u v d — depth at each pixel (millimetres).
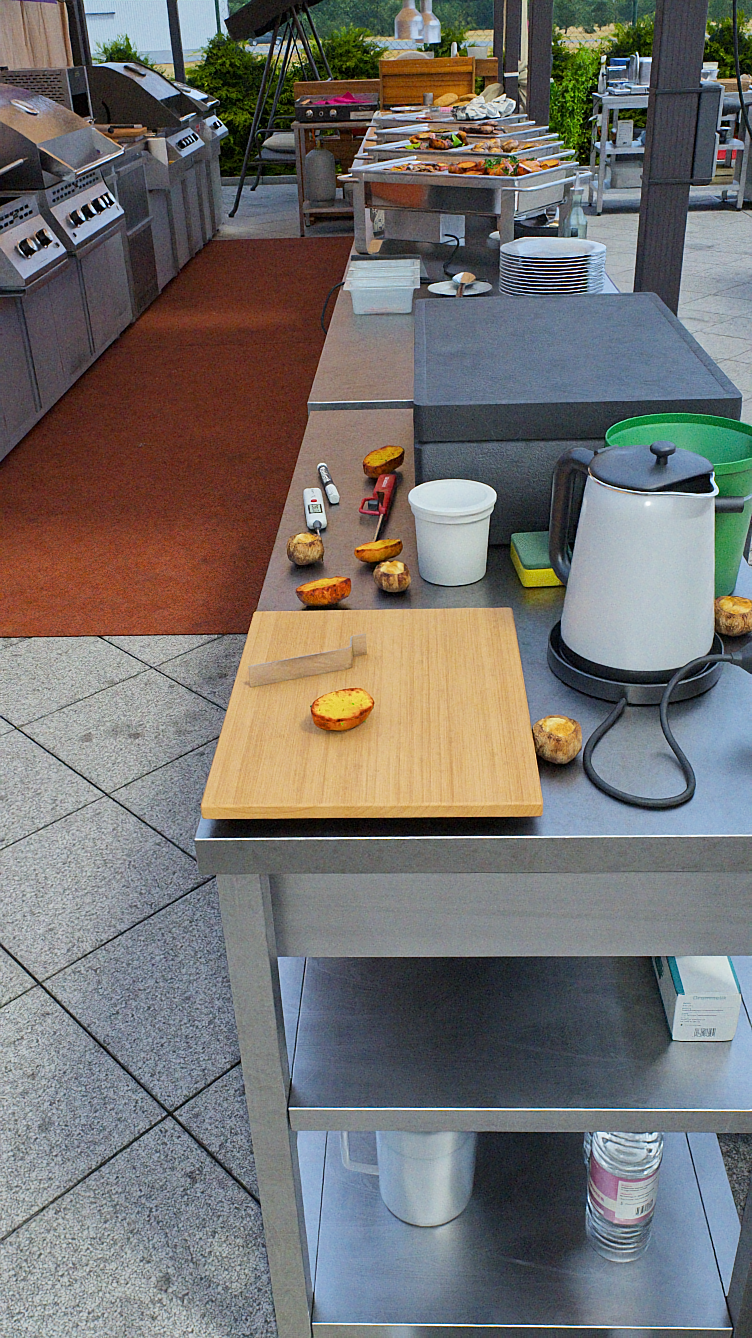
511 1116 1141
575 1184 1482
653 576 1069
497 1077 1171
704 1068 1172
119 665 3010
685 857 950
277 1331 1468
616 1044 1203
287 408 4940
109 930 2128
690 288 6783
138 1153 1706
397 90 7999
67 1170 1685
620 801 982
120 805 2486
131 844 2349
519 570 1367
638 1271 1378
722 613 1216
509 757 997
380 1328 1335
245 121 11810
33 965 2055
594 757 1041
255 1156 1181
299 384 5259
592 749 1052
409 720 1055
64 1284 1533
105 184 5560
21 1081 1830
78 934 2121
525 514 1433
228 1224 1601
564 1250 1404
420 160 3369
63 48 7666
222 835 959
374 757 1004
